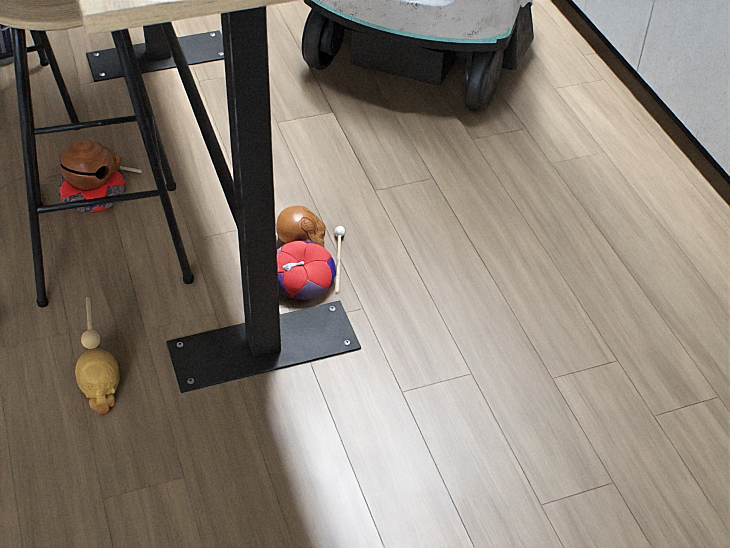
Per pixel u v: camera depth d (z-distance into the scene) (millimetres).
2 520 1854
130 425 2008
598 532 1872
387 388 2089
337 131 2662
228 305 2234
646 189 2538
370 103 2749
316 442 1993
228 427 2012
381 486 1928
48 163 2545
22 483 1909
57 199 2455
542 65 2895
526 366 2138
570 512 1899
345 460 1966
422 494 1919
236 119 1693
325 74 2835
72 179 2358
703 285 2314
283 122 2682
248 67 1629
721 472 1968
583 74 2871
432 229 2417
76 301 2230
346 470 1951
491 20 2516
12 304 2218
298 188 2504
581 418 2049
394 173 2553
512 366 2137
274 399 2062
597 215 2466
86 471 1932
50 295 2240
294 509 1889
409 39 2581
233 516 1875
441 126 2688
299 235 2308
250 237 1887
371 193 2498
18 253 2326
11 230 2377
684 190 2539
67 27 1776
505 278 2313
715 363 2157
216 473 1938
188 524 1861
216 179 2519
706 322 2236
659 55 2606
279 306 2236
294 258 2256
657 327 2223
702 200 2515
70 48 2893
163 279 2282
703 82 2453
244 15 1562
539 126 2700
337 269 2303
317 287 2222
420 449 1988
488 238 2401
